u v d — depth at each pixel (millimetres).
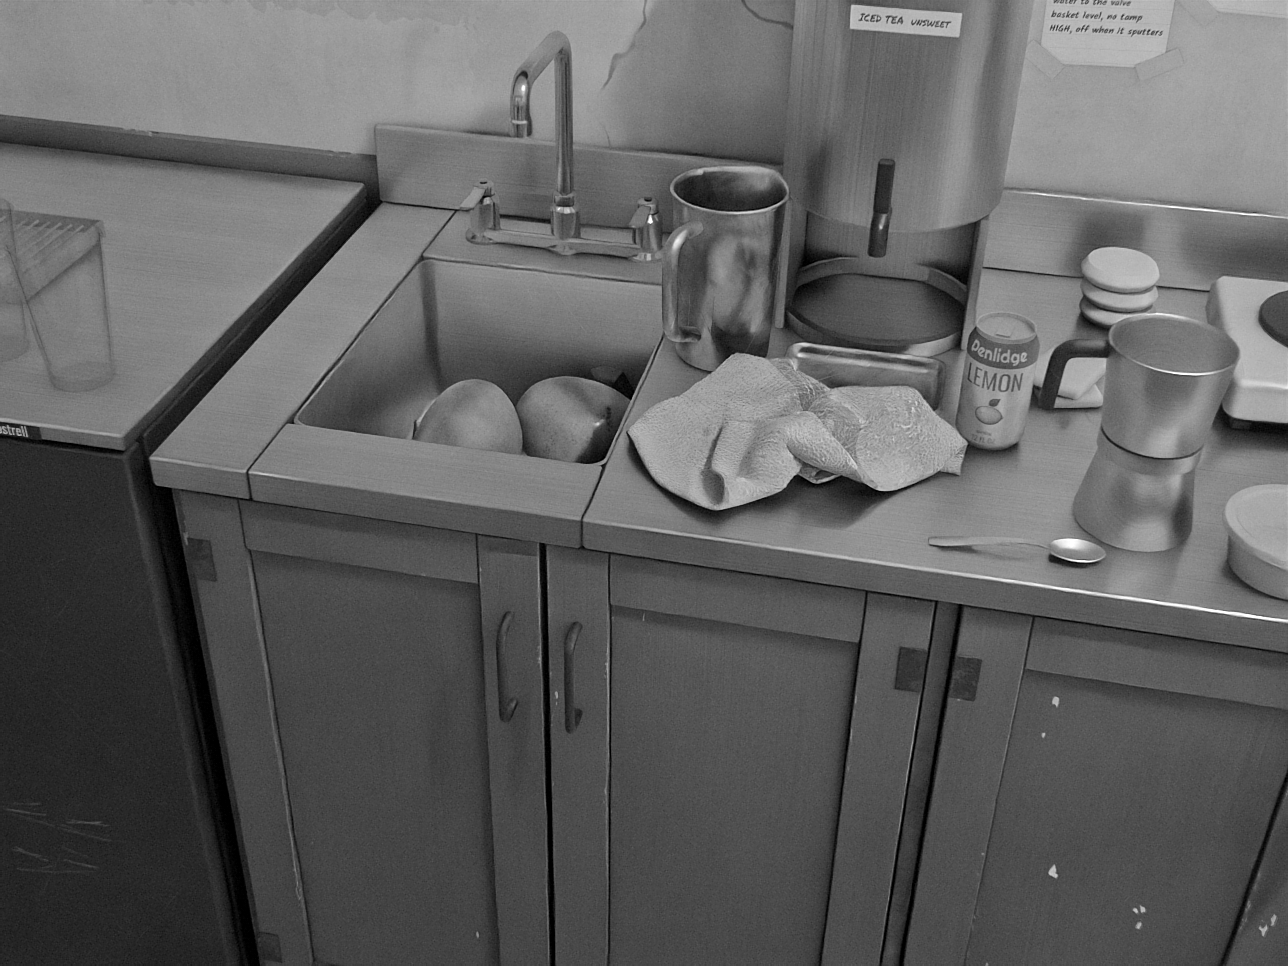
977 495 1394
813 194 1533
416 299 1790
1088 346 1280
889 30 1401
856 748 1439
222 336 1587
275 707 1597
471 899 1695
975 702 1377
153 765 1667
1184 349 1314
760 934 1621
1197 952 1494
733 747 1482
